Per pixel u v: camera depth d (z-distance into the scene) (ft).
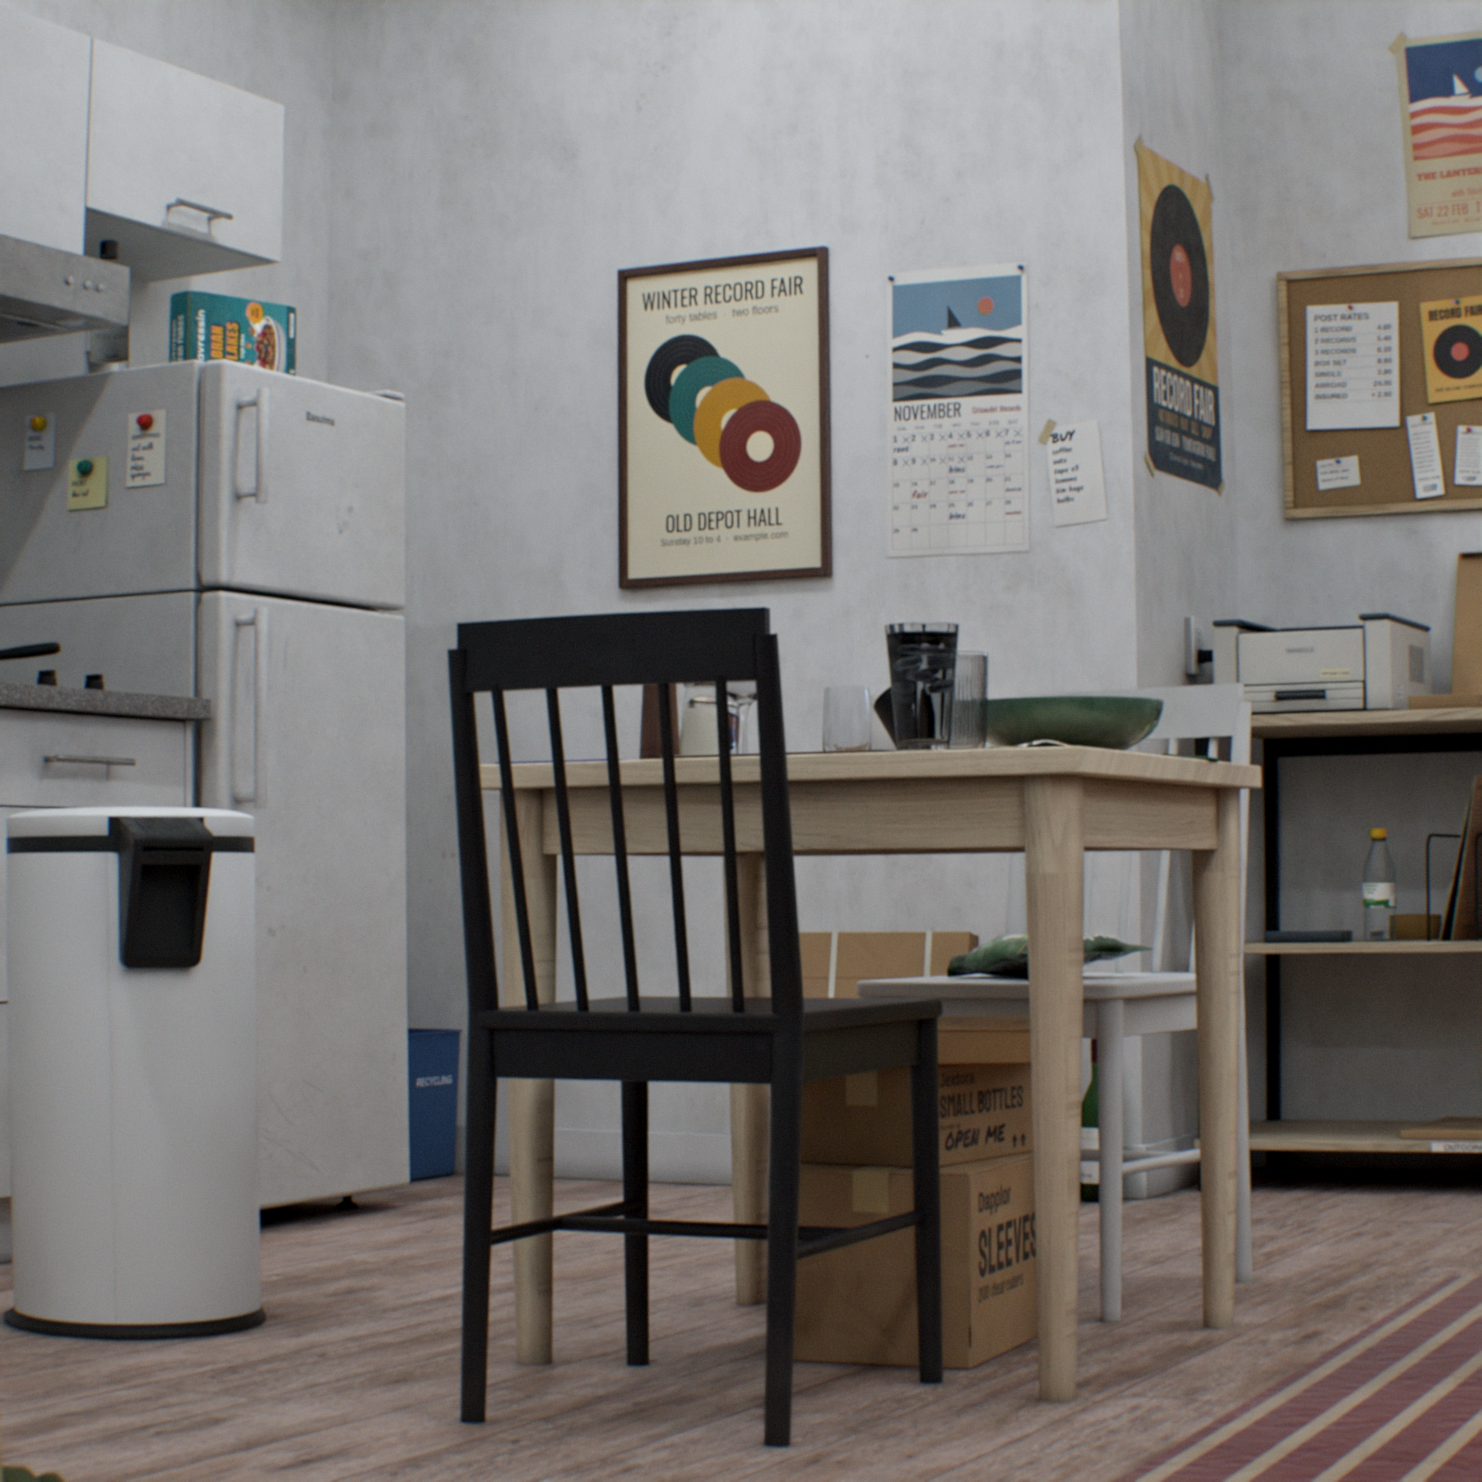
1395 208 19.938
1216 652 18.945
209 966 12.905
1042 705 11.876
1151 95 19.129
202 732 16.663
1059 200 18.767
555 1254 15.825
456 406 20.743
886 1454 10.067
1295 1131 19.048
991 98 19.000
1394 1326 12.565
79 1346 12.402
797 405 19.521
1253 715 18.554
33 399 17.329
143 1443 10.195
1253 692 18.814
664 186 20.060
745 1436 10.442
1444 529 19.728
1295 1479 9.342
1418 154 19.865
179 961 12.739
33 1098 12.807
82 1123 12.685
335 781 17.590
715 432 19.786
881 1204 12.031
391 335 21.013
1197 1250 15.607
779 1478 9.668
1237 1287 14.113
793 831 11.660
